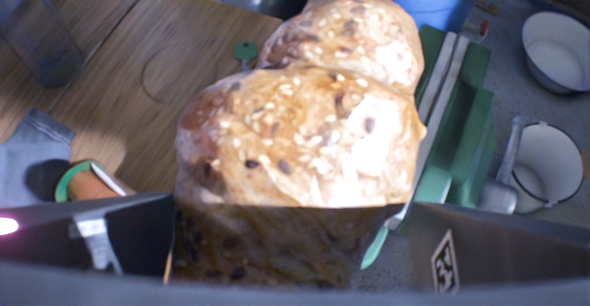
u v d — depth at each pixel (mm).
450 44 300
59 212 66
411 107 117
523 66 1463
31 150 405
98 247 72
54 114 438
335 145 105
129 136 423
